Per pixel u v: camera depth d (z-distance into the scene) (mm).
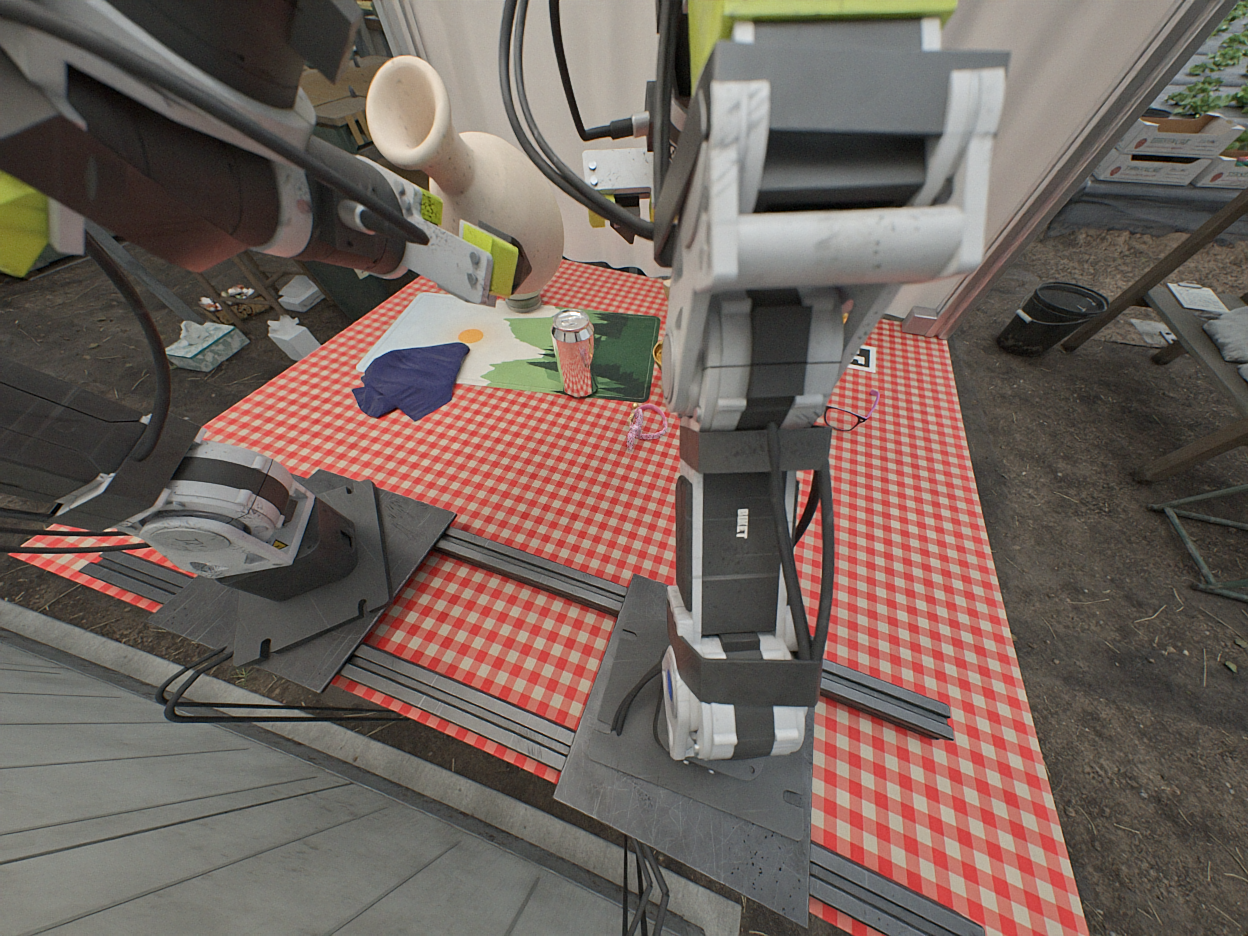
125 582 404
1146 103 469
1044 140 545
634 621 370
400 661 362
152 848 497
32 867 420
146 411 1675
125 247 2438
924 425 596
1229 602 1283
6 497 1425
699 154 106
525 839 907
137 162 132
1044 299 1829
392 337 700
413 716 362
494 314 752
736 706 195
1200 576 1331
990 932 296
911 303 743
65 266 2286
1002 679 391
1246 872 923
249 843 564
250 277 1763
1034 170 566
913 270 110
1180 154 2398
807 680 189
